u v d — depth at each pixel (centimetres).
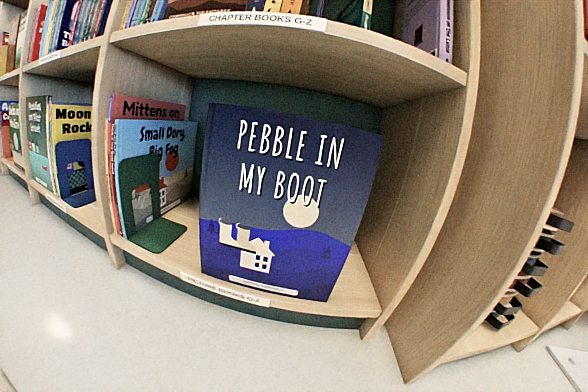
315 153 21.5
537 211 9.5
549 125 8.5
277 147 21.8
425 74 18.3
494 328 18.0
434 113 23.2
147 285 30.0
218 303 31.4
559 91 6.9
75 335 13.6
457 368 18.0
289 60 27.7
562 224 10.8
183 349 20.5
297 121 20.9
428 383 16.8
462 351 15.7
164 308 26.6
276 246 25.0
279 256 25.4
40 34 20.1
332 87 39.2
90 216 29.9
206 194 24.1
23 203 30.1
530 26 8.2
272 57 27.4
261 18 16.7
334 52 21.2
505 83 13.7
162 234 34.1
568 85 5.9
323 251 24.5
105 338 16.0
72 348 11.7
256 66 33.4
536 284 15.1
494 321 17.8
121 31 17.8
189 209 48.0
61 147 28.1
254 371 20.2
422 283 25.6
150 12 18.2
